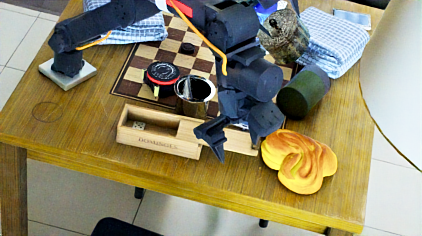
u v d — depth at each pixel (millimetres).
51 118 1747
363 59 1014
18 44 3088
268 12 2031
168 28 2027
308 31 1832
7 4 3256
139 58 1929
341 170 1751
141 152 1710
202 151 1736
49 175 2640
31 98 1783
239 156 1740
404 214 2723
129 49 1949
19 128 1714
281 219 1767
